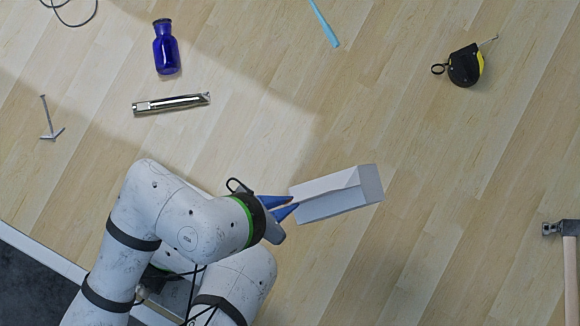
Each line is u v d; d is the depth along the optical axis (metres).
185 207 3.065
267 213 3.251
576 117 3.777
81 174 3.754
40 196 3.745
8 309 4.516
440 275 3.711
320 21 3.811
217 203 3.102
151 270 3.629
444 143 3.766
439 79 3.794
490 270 3.713
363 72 3.797
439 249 3.722
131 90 3.790
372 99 3.785
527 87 3.790
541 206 3.740
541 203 3.741
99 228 3.732
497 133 3.770
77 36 3.813
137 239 3.119
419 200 3.742
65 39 3.812
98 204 3.742
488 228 3.731
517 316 3.694
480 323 3.692
